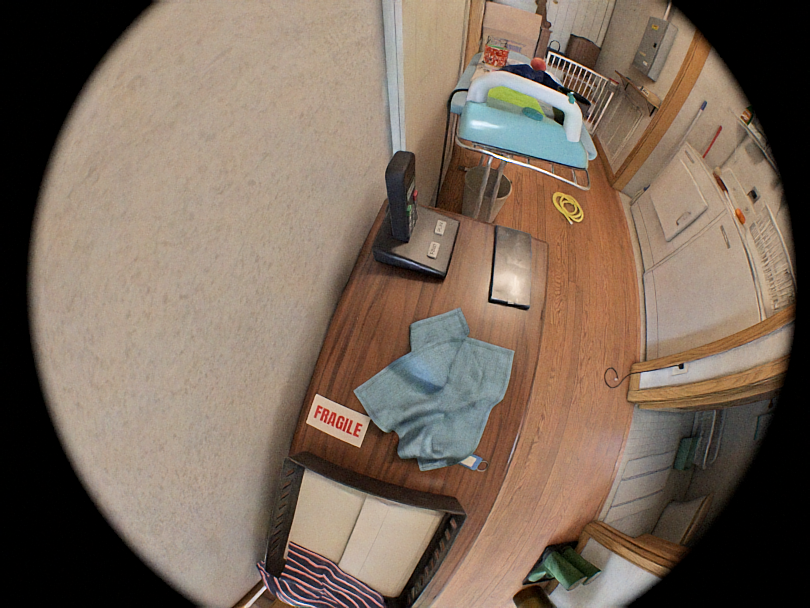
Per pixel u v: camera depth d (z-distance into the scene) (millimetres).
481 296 375
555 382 1004
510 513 748
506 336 350
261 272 212
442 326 356
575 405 949
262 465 247
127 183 53
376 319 363
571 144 326
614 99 1273
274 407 278
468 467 275
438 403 291
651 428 812
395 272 391
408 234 359
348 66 204
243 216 166
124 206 56
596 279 1207
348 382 328
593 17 824
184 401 122
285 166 196
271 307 243
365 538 218
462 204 1390
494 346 344
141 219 72
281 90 140
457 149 1599
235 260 172
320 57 156
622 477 716
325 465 256
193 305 133
